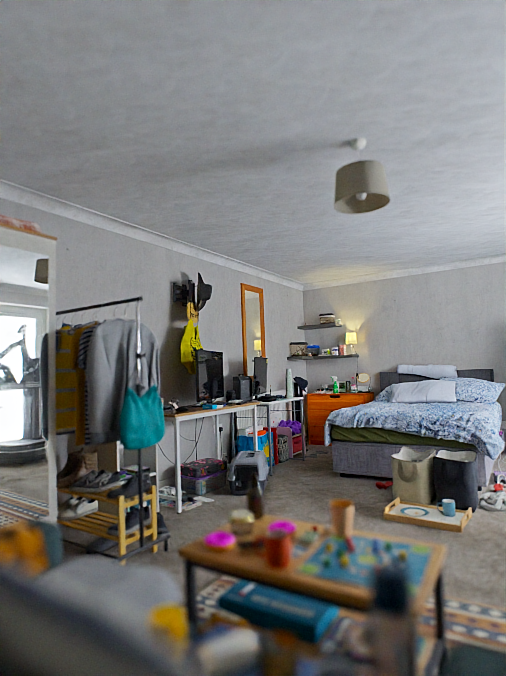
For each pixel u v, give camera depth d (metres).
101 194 2.984
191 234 3.934
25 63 1.690
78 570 1.128
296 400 4.918
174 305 4.095
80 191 2.920
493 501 3.016
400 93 1.976
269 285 5.669
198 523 2.941
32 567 1.197
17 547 1.180
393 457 3.214
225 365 4.716
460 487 2.941
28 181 2.733
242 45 1.650
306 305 6.463
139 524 2.355
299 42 1.644
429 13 1.515
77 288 3.208
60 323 3.068
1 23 1.485
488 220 3.803
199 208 3.315
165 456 3.757
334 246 4.486
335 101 2.026
